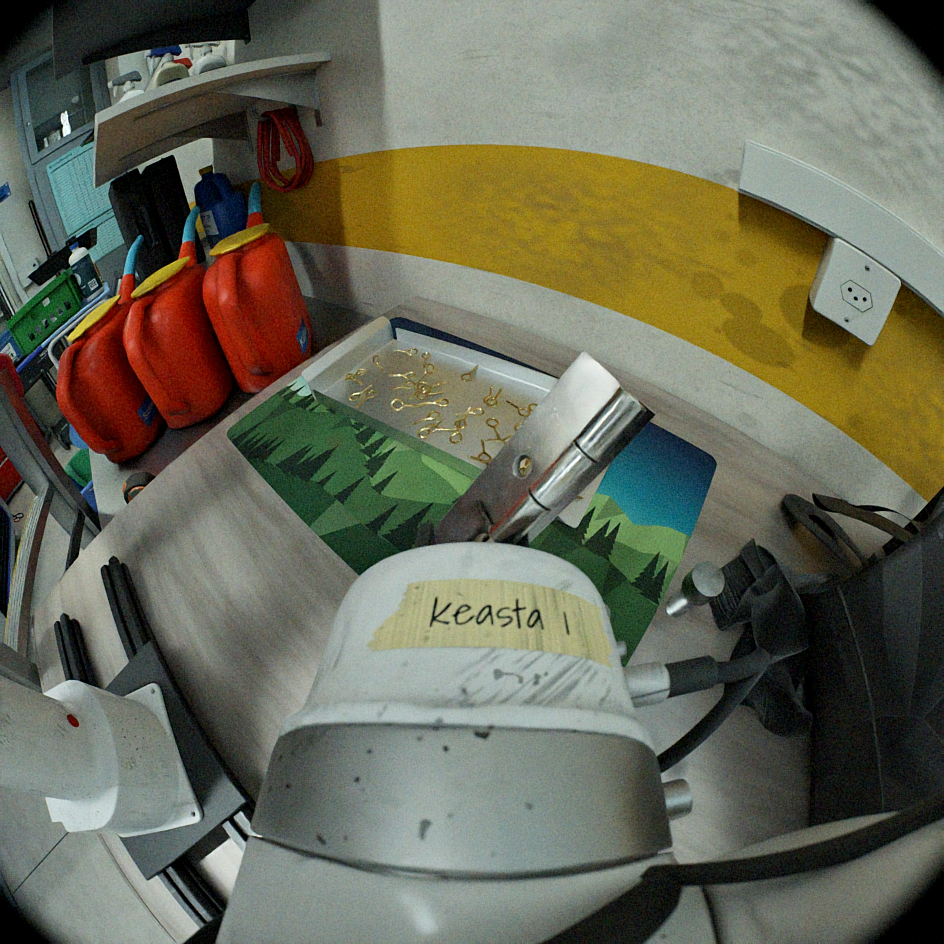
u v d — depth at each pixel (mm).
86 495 1058
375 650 67
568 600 78
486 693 55
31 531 348
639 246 369
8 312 1154
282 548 351
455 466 392
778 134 161
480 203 463
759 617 235
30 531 347
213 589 322
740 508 345
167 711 209
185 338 513
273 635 294
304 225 750
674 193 292
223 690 258
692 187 273
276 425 464
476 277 571
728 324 354
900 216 111
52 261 901
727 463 385
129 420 533
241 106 481
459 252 555
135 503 398
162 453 587
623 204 343
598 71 226
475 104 339
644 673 74
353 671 64
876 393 242
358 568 333
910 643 86
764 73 117
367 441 433
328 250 764
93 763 109
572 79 250
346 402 479
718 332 370
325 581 328
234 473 419
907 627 92
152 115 260
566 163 345
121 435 533
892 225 115
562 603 77
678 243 333
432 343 530
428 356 525
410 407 463
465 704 53
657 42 159
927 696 61
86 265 698
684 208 298
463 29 244
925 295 121
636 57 188
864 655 118
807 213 182
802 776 159
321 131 502
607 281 432
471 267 562
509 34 230
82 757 103
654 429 421
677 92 198
